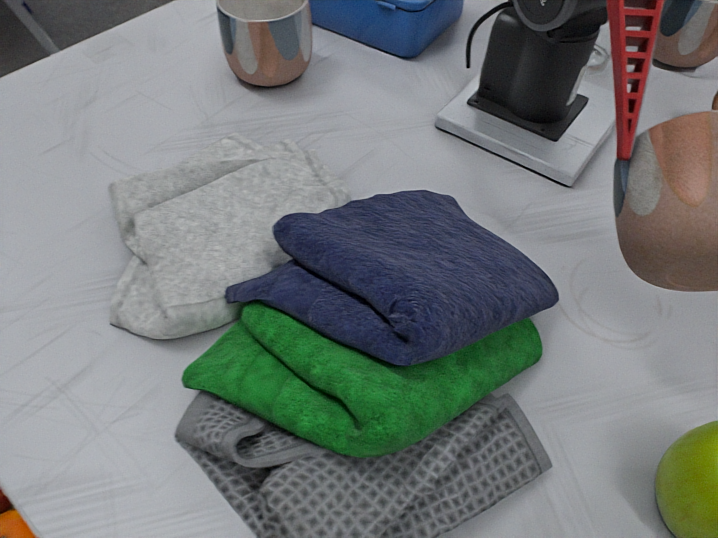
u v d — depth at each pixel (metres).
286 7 0.586
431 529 0.306
